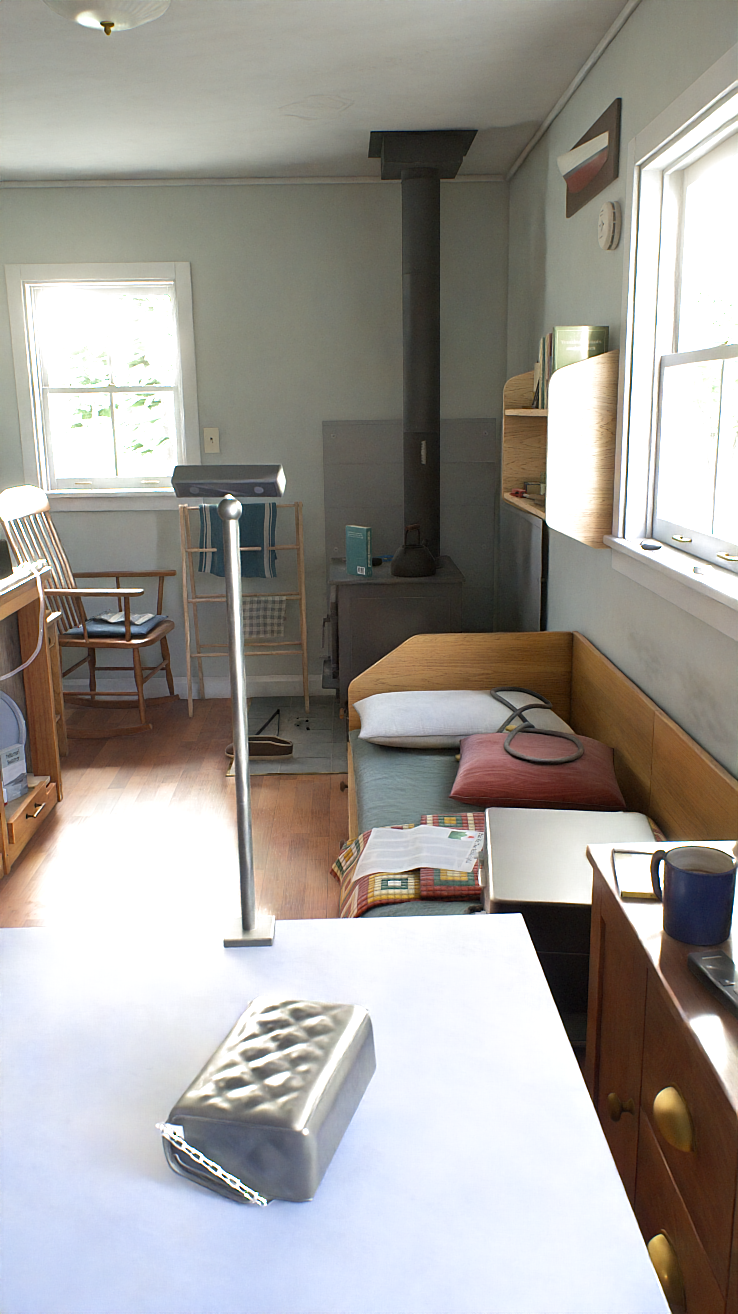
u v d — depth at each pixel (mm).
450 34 2876
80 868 3257
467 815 2462
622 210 2807
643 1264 797
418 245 4076
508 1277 787
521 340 4415
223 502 1168
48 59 3022
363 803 2702
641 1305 761
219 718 4822
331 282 4720
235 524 1176
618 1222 838
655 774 2489
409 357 4195
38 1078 1032
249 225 4655
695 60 2214
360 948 1271
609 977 1483
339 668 4237
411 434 4263
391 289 4732
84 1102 995
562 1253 808
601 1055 1541
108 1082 1024
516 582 4510
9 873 3230
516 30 2854
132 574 4842
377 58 3062
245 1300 771
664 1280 1159
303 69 3150
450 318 4767
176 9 2663
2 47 2917
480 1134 942
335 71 3174
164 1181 891
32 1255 815
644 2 2569
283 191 4624
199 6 2646
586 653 3180
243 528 4784
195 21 2747
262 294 4726
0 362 4775
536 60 3104
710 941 1239
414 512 4333
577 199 3261
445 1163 907
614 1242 818
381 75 3219
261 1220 847
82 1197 875
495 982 1190
